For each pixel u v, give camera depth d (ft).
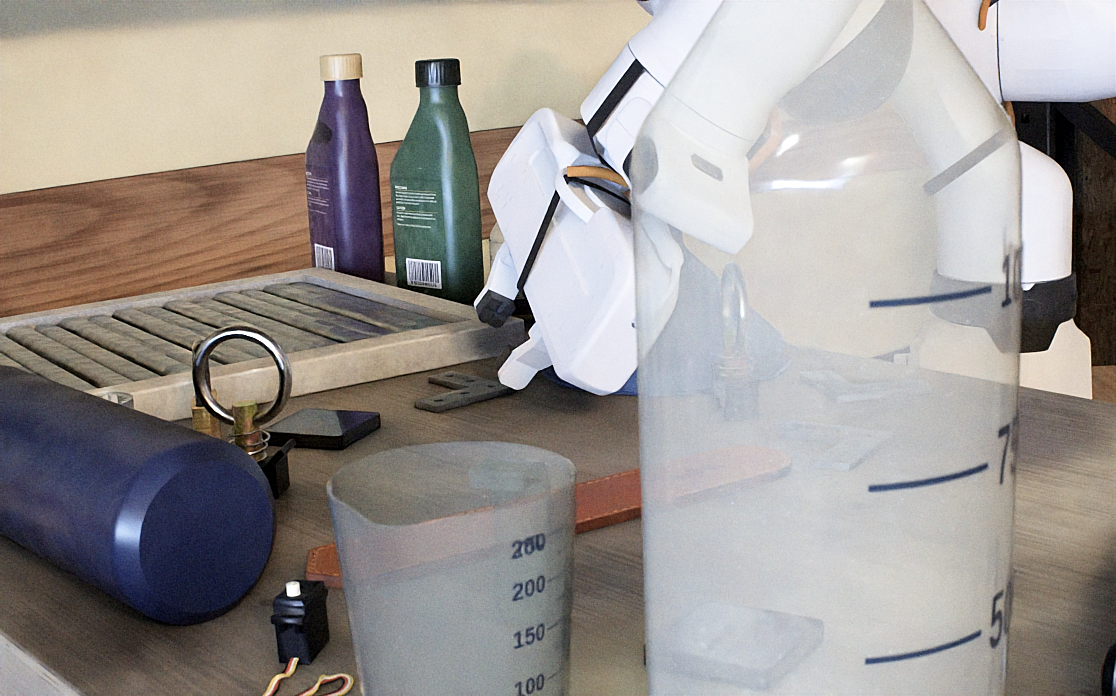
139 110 5.548
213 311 3.696
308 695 1.761
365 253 4.170
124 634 1.954
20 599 2.080
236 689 1.786
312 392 3.130
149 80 5.555
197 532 1.933
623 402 2.967
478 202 3.912
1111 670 1.590
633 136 2.672
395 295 3.731
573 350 2.689
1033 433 2.636
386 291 3.786
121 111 5.501
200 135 5.727
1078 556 2.064
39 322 3.683
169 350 3.328
